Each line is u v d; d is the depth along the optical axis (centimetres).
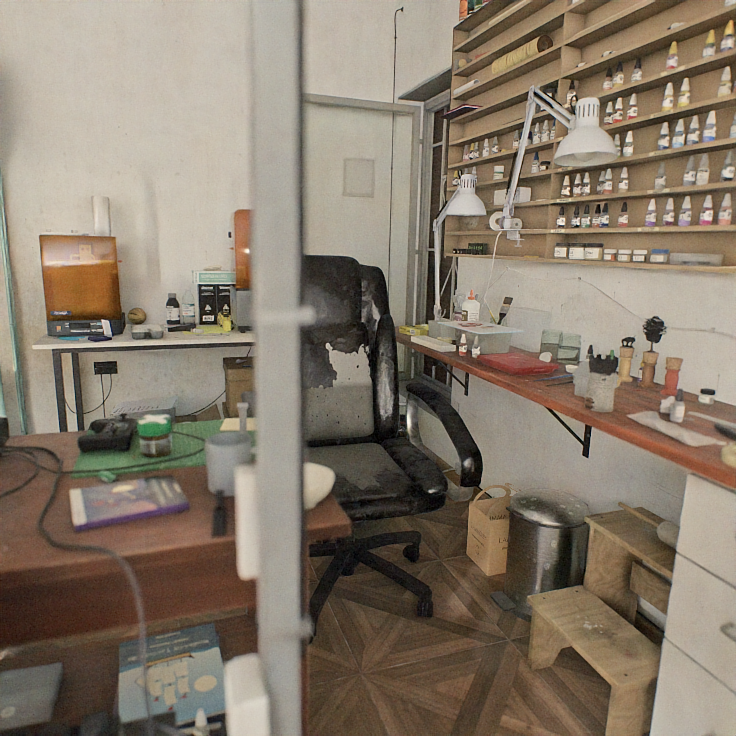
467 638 178.8
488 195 251.0
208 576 93.3
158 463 115.6
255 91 53.1
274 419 60.0
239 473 65.2
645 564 177.6
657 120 159.8
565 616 154.9
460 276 279.2
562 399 148.6
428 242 361.6
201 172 318.6
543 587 182.8
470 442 178.1
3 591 83.5
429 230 362.4
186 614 93.4
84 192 302.3
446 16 279.7
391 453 203.2
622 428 125.7
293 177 55.7
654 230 158.3
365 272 225.1
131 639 139.8
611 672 134.8
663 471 169.4
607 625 151.6
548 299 216.1
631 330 178.4
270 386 59.2
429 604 187.4
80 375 319.5
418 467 187.8
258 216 55.4
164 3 296.8
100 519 90.0
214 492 102.7
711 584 111.0
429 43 298.2
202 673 125.2
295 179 55.8
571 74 187.3
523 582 186.1
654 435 121.5
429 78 301.6
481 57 237.1
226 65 311.9
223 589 94.6
